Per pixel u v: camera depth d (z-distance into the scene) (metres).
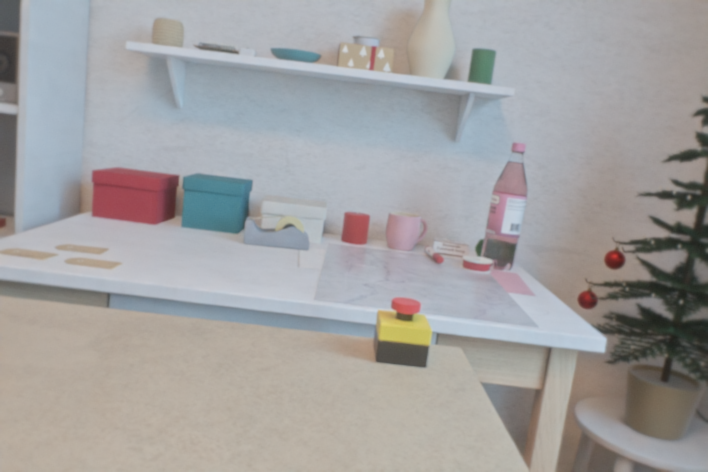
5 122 1.693
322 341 0.900
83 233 1.367
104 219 1.555
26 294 1.098
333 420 0.662
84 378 0.690
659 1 1.633
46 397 0.637
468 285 1.310
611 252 1.571
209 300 1.052
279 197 1.660
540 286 1.392
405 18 1.655
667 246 1.402
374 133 1.708
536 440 1.113
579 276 1.762
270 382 0.739
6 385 0.652
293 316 1.091
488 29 1.655
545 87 1.677
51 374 0.690
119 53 1.688
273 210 1.561
